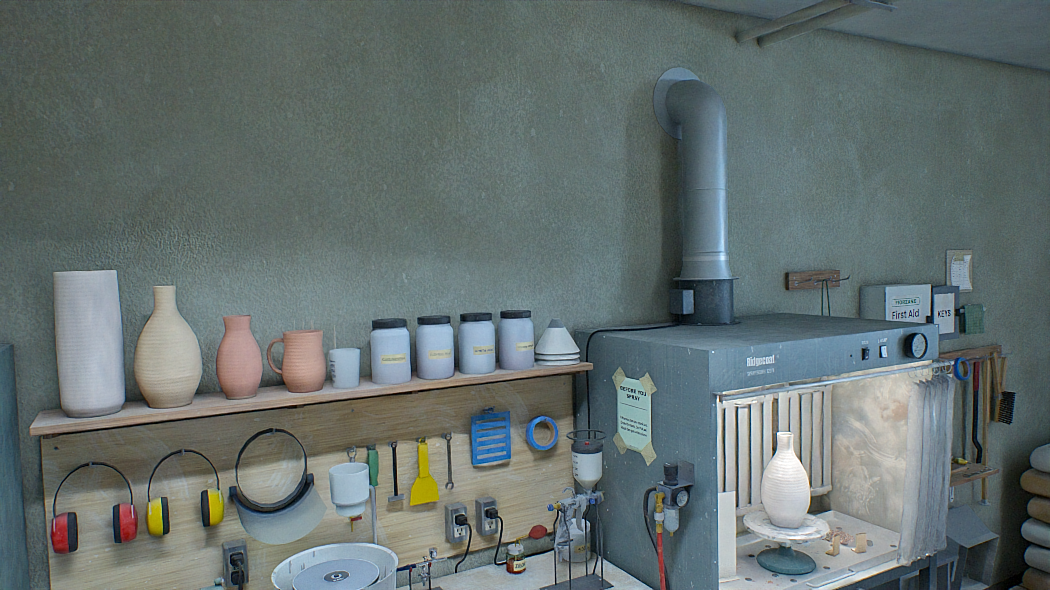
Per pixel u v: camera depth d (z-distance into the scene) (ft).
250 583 6.187
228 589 6.103
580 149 7.677
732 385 6.018
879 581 7.088
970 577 11.010
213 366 6.022
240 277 6.095
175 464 5.866
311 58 6.301
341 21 6.412
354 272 6.562
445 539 7.051
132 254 5.702
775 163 9.084
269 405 5.621
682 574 6.312
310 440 6.382
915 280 10.564
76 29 5.461
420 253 6.860
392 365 6.174
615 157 7.900
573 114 7.617
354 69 6.485
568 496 7.725
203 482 5.973
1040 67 11.777
